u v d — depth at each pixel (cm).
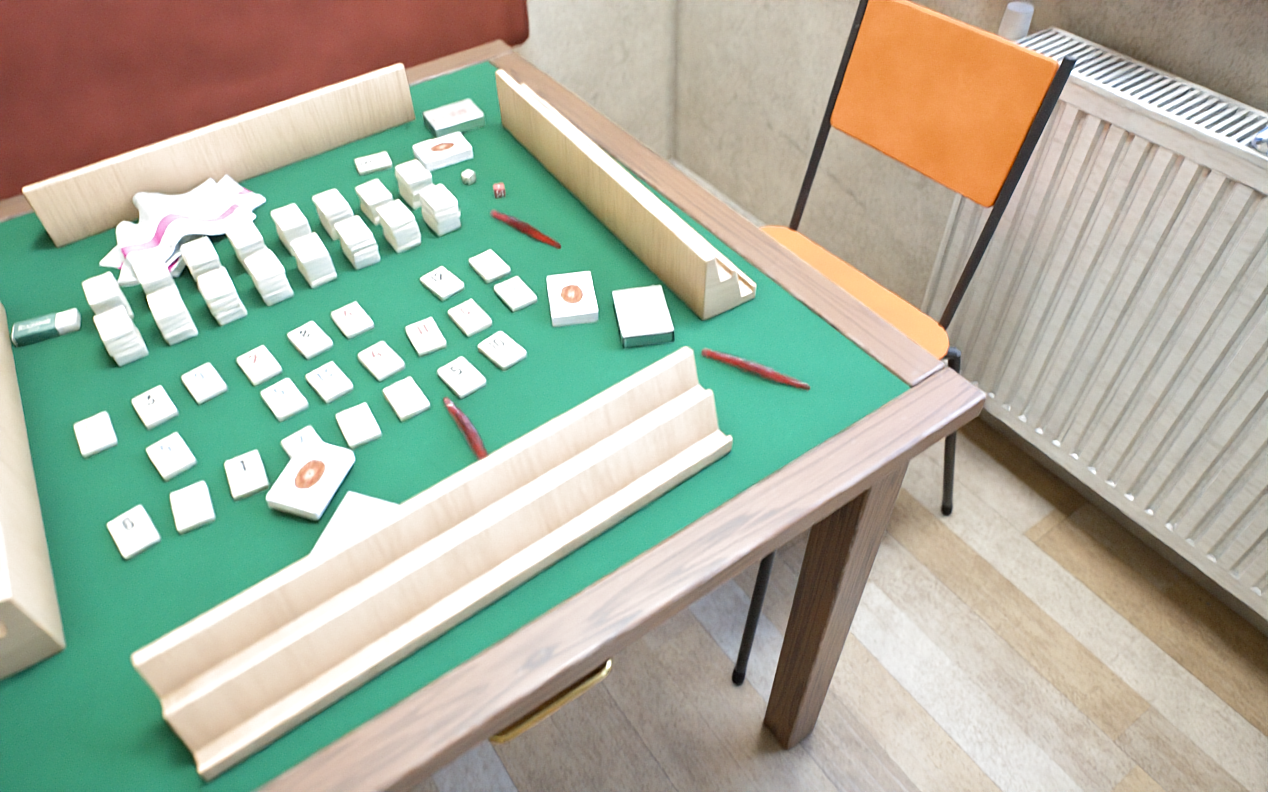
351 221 86.2
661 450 65.9
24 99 127.4
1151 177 106.9
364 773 51.9
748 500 64.8
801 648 104.8
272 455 69.9
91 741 54.0
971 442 163.5
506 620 59.0
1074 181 116.1
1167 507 126.2
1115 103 106.6
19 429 70.8
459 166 99.0
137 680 56.8
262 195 96.3
